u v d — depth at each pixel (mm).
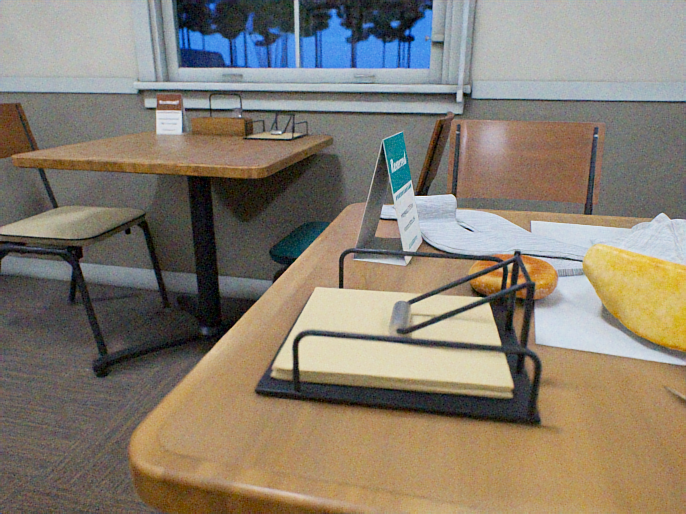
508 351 325
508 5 1770
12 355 1885
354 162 2063
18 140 1987
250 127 1971
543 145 1301
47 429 1494
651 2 1678
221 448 316
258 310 504
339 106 1992
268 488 287
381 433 331
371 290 551
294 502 281
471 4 1780
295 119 2060
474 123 1318
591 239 697
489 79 1857
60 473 1330
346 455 311
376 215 692
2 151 1920
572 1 1725
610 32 1730
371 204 639
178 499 299
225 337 452
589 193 1275
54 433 1478
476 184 1333
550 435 330
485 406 348
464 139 1322
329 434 329
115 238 2432
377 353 392
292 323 477
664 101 1759
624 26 1716
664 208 1866
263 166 1310
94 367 1729
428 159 1374
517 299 531
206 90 2089
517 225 795
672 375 397
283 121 2074
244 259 2315
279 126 2084
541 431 333
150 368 1807
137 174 2297
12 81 2278
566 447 319
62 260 2542
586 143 1272
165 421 341
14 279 2582
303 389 366
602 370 403
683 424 341
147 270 2441
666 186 1842
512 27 1789
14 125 1978
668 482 292
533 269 529
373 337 339
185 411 351
